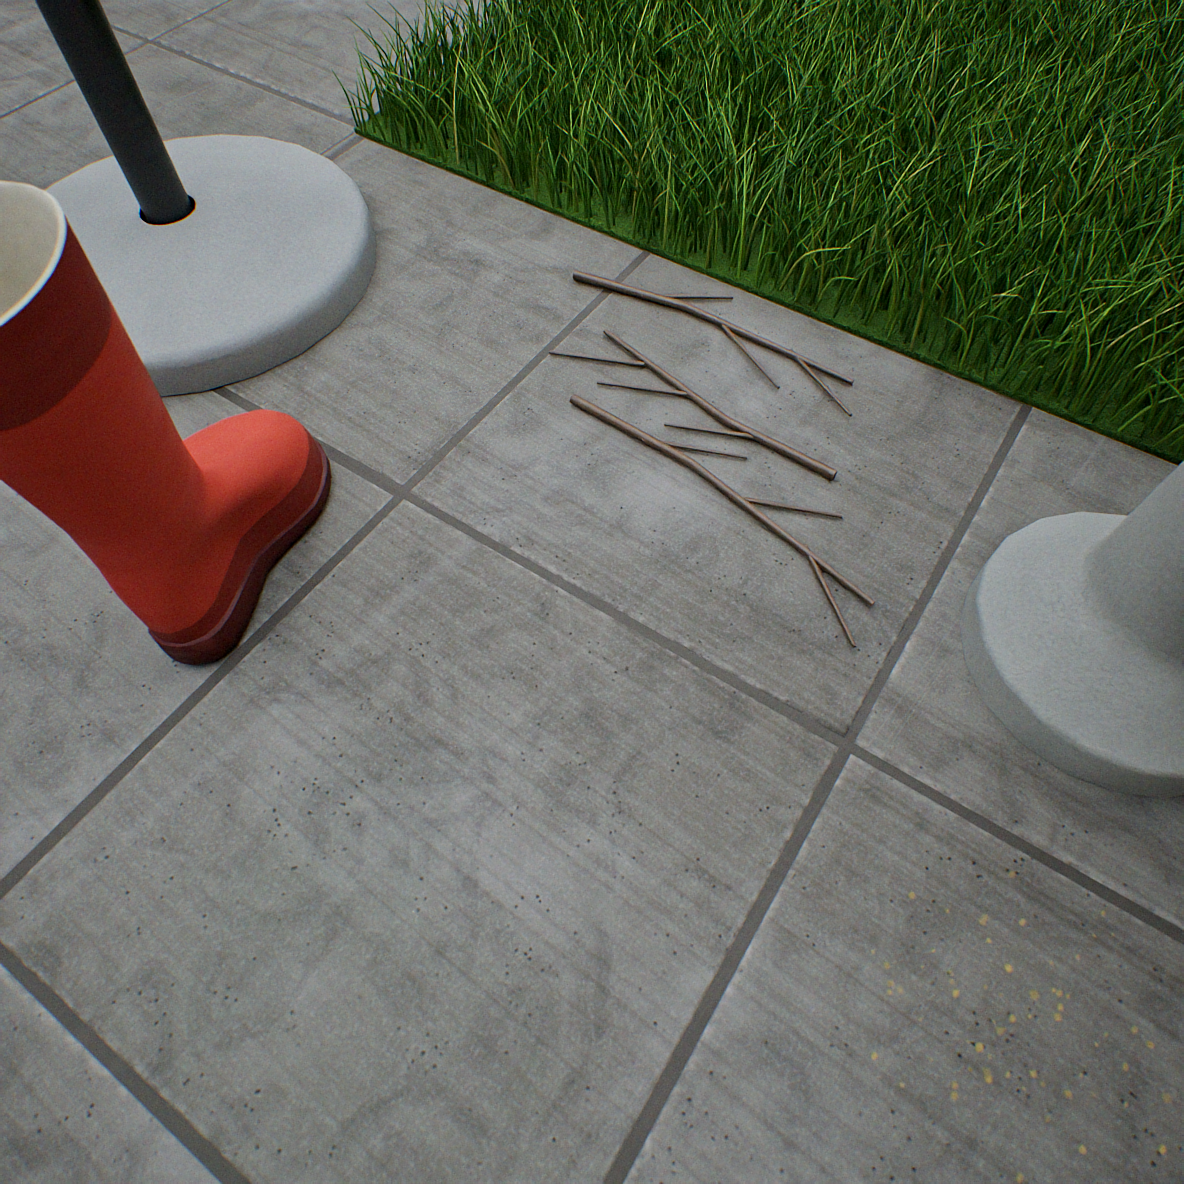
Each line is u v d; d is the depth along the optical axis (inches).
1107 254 32.46
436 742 25.52
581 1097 20.49
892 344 34.91
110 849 23.78
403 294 37.09
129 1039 21.19
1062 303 31.82
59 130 44.51
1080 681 23.71
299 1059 20.94
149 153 32.89
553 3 48.12
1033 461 31.61
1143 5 46.14
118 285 33.49
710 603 28.21
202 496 23.72
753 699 26.34
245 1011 21.53
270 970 22.05
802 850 23.75
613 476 31.28
